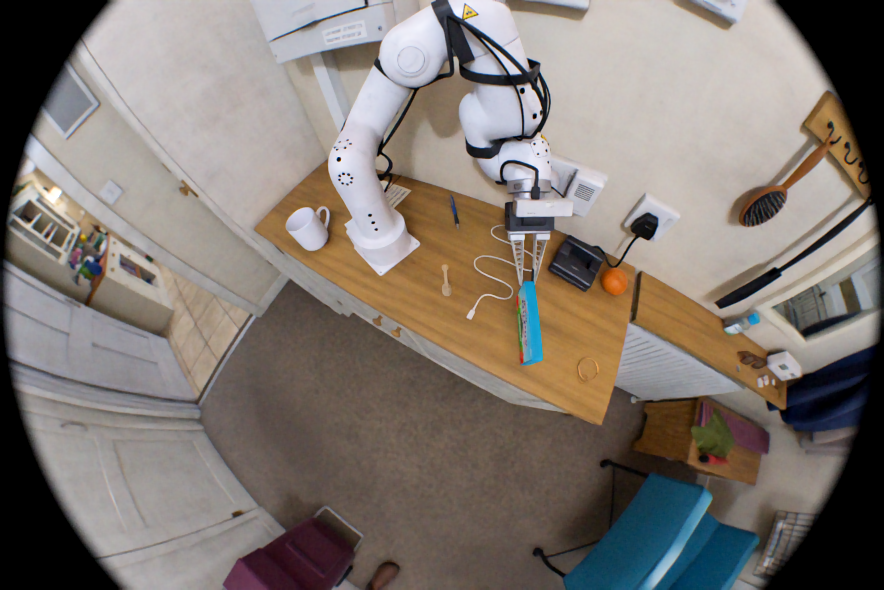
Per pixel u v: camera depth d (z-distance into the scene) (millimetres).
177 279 1782
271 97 484
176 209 728
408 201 632
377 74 281
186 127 327
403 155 613
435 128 485
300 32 274
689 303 432
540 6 188
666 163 275
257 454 1053
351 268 541
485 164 352
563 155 388
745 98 114
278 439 1105
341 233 596
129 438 514
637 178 332
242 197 572
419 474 1019
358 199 368
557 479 945
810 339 187
